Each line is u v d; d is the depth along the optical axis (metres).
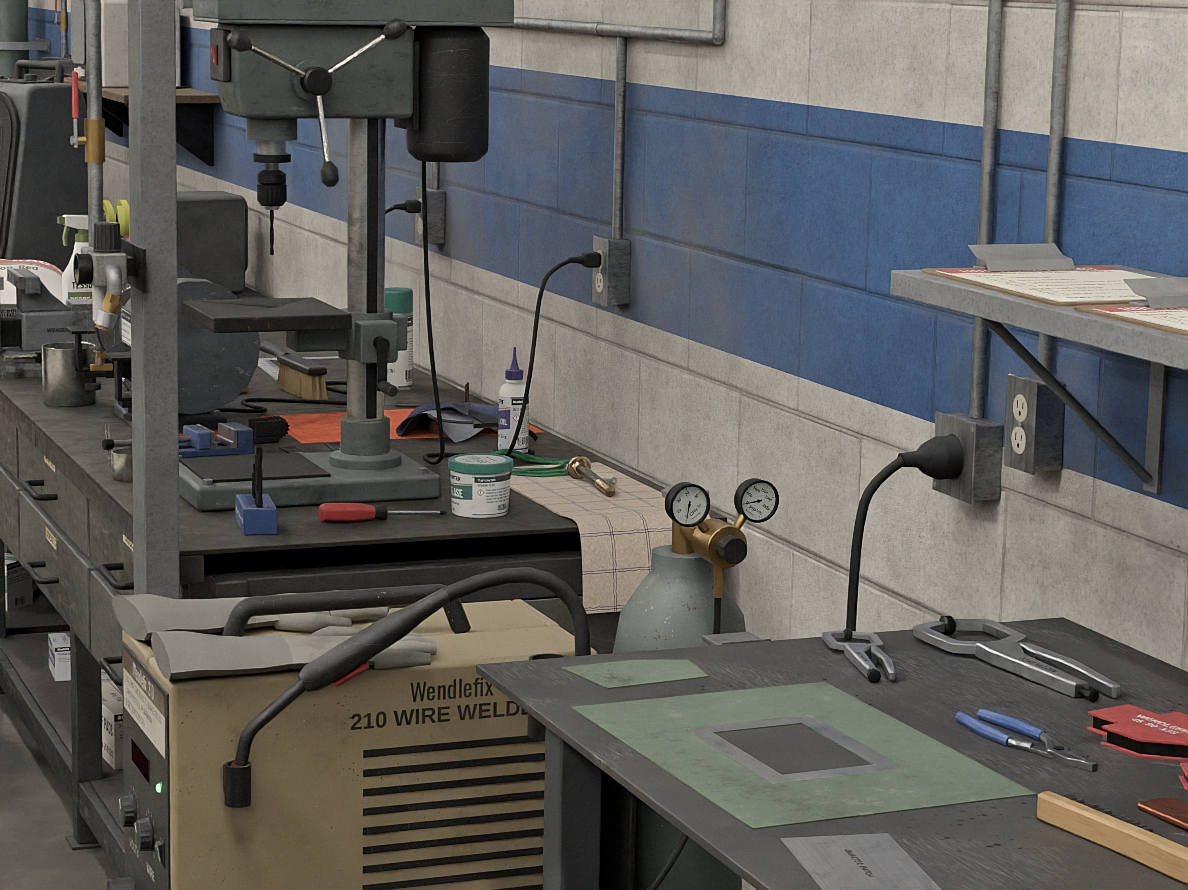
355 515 4.025
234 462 4.259
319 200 6.304
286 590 3.896
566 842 2.883
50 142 6.630
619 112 4.475
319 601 3.229
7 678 5.749
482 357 5.249
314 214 6.351
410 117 4.186
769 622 4.052
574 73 4.709
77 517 4.655
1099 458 3.162
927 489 3.564
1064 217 3.210
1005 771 2.572
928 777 2.544
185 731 3.060
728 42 4.093
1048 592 3.285
